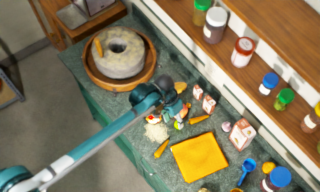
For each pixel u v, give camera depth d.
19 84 2.741
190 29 1.356
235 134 1.689
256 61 1.331
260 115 1.628
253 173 1.737
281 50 0.929
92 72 1.835
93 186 2.500
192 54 1.794
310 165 1.552
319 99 1.226
